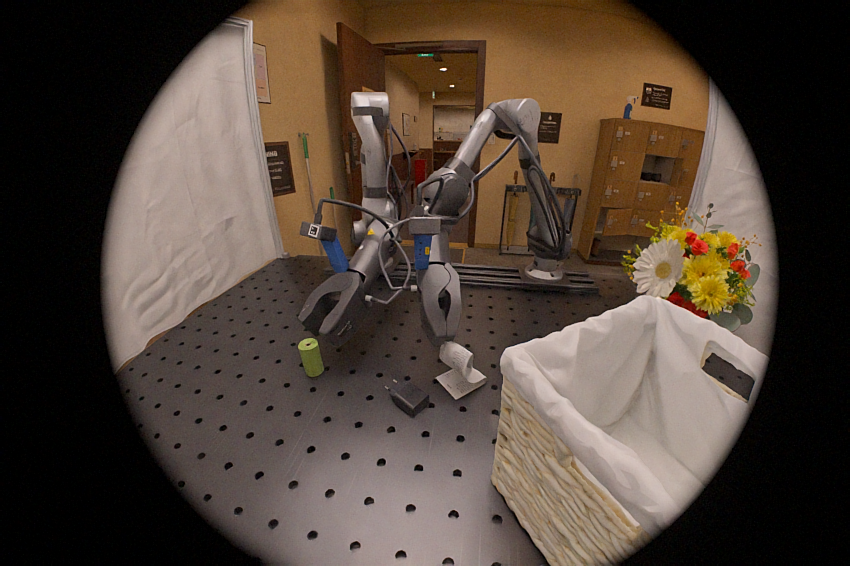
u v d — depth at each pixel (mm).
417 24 2517
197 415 413
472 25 2470
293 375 509
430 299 460
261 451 372
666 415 337
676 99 2476
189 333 602
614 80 2510
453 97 7890
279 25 1430
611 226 2688
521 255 3235
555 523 236
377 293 786
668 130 2327
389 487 341
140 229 521
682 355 328
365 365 538
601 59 2446
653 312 346
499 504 323
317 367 505
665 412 338
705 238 487
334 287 525
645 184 2563
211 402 440
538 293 797
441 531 296
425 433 420
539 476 251
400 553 281
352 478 349
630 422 382
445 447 394
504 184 3091
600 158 2708
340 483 342
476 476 356
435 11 2448
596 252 2987
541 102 2698
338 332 508
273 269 918
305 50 1731
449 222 563
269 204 917
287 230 1803
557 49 2468
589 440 185
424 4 2428
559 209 565
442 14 2454
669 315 346
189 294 673
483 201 3199
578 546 213
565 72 2548
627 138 2417
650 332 353
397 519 307
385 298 762
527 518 283
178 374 488
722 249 467
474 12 2416
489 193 3153
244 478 334
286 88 1616
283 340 597
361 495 330
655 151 2424
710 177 696
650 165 2789
